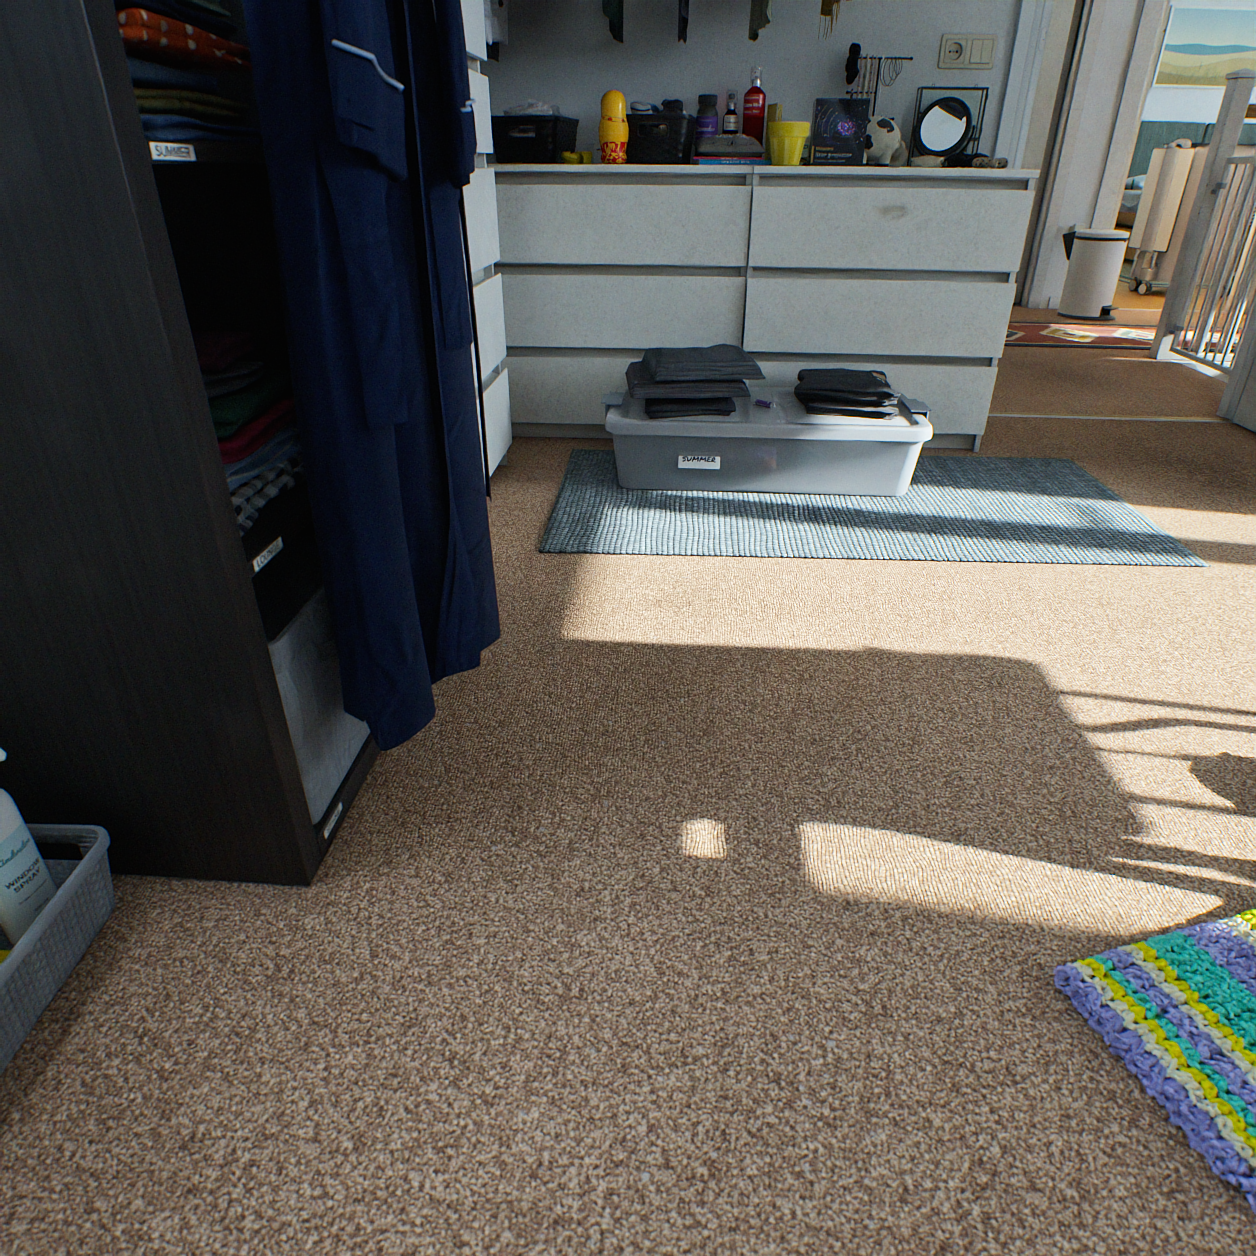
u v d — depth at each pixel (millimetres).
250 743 834
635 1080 741
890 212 2064
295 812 891
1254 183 3196
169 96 706
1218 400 2923
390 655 883
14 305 631
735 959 855
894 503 1987
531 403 2371
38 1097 720
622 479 2049
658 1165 677
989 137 2319
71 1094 723
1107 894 932
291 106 648
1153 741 1181
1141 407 2823
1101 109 4276
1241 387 2654
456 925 892
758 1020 794
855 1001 812
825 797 1075
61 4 532
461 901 921
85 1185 657
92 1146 684
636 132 2132
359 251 705
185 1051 761
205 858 922
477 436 1047
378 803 1060
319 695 952
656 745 1169
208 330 974
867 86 2279
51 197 591
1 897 819
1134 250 6908
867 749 1163
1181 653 1395
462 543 962
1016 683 1312
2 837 805
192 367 674
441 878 950
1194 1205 648
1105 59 4168
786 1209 648
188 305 961
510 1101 724
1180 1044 740
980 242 2084
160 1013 795
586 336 2269
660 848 994
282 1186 660
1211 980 801
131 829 907
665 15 2228
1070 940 876
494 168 2079
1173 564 1694
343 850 987
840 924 895
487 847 994
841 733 1196
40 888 855
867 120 2037
